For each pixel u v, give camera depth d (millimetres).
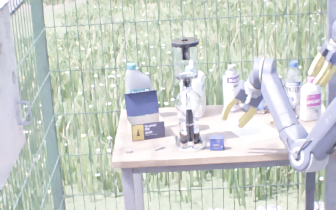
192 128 2748
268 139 2849
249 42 7160
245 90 2570
